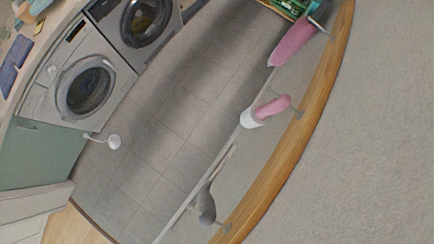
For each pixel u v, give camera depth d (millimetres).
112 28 815
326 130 191
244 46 1479
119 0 696
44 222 977
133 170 1258
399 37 106
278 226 156
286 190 194
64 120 813
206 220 212
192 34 1491
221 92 1392
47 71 572
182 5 1498
